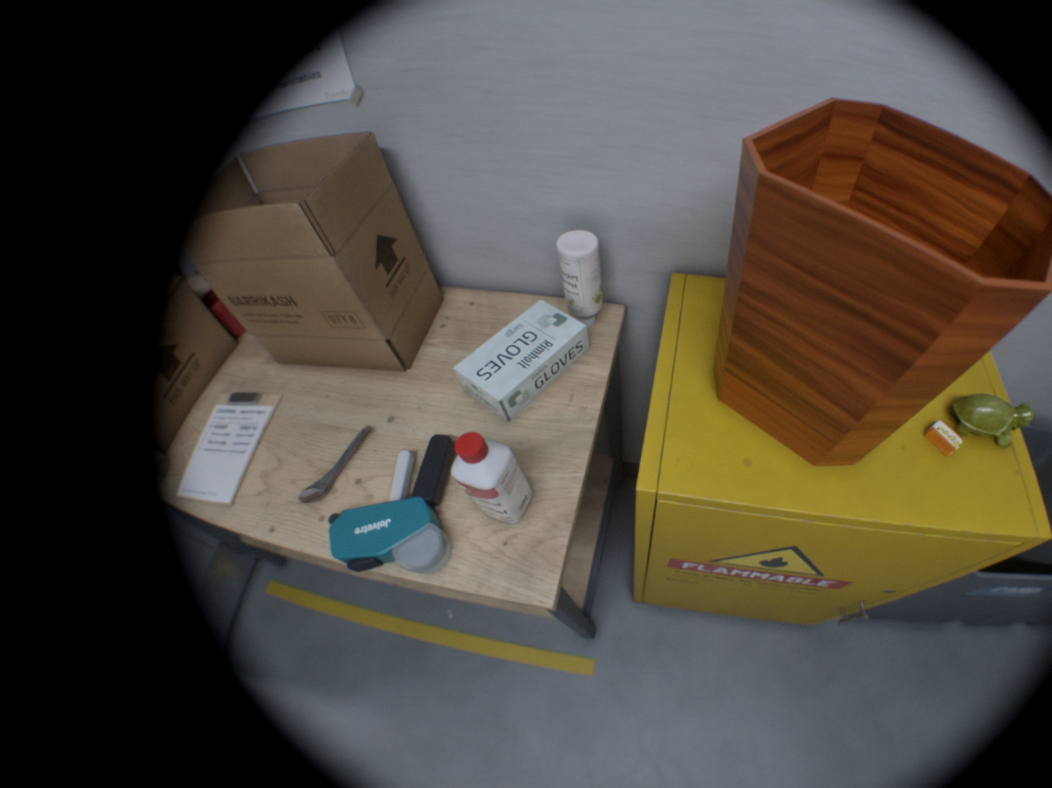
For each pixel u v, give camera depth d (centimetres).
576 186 69.1
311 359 76.9
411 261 75.4
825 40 46.4
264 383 76.2
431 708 119.1
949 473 57.6
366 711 116.8
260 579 136.7
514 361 71.6
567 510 64.1
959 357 35.4
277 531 60.4
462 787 107.3
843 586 84.5
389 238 67.8
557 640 132.1
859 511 54.5
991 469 58.0
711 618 136.8
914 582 76.7
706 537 68.5
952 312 30.5
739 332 50.2
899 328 34.9
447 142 64.7
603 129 60.6
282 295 62.3
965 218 47.3
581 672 126.9
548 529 62.5
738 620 136.6
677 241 75.4
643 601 134.0
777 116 55.5
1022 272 37.3
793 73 50.5
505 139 63.5
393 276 70.4
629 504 158.2
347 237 57.7
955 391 65.9
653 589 113.7
